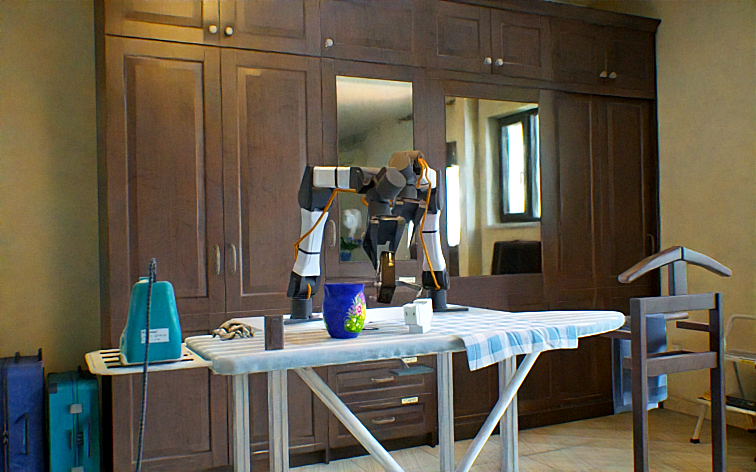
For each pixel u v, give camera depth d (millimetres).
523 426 3982
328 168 1887
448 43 3750
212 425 3172
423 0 3684
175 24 3127
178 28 3126
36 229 3440
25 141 3423
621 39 4300
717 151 4054
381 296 1607
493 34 3878
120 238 3008
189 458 3126
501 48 3901
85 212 3539
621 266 4336
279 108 3330
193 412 3137
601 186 4270
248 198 3259
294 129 3362
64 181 3498
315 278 2024
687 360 2136
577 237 4183
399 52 3617
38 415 2964
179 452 3114
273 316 1396
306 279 2011
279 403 1814
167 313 1288
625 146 4362
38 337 3439
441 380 2479
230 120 3224
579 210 4192
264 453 3278
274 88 3320
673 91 4329
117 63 3010
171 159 3107
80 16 3539
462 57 3796
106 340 3214
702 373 4175
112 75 3001
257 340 1546
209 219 3177
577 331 1701
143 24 3060
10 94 3397
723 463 2187
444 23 3740
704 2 4114
